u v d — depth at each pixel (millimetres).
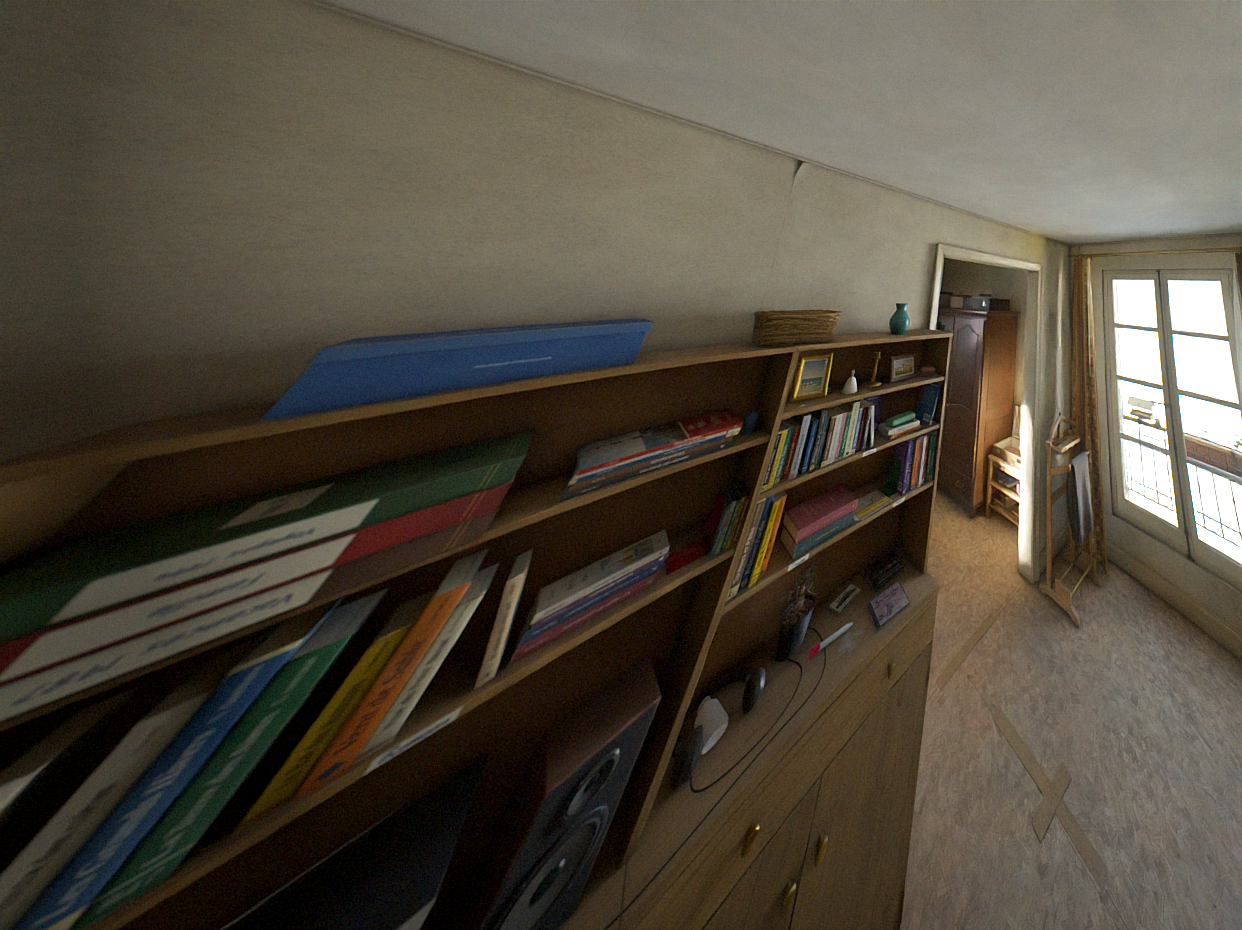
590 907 1010
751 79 1046
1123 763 1839
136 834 769
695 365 1272
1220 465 2809
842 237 1729
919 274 2076
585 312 1136
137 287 874
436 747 1017
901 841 1427
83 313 856
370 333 965
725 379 1326
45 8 882
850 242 1759
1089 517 2590
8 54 864
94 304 860
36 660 705
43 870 748
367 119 995
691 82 1095
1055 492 2680
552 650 952
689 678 1102
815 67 963
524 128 1113
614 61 1041
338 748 837
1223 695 2139
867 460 1701
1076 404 3020
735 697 1274
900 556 1725
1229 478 2473
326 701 946
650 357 1118
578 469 970
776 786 1160
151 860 776
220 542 754
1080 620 2370
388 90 1015
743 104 1190
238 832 807
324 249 949
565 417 1094
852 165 1683
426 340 859
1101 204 2120
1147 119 1126
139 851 771
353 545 800
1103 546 2695
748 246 1430
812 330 1374
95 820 758
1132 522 2815
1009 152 1430
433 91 1046
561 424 1090
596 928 988
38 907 747
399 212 996
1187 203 2011
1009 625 2302
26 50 870
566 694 1117
